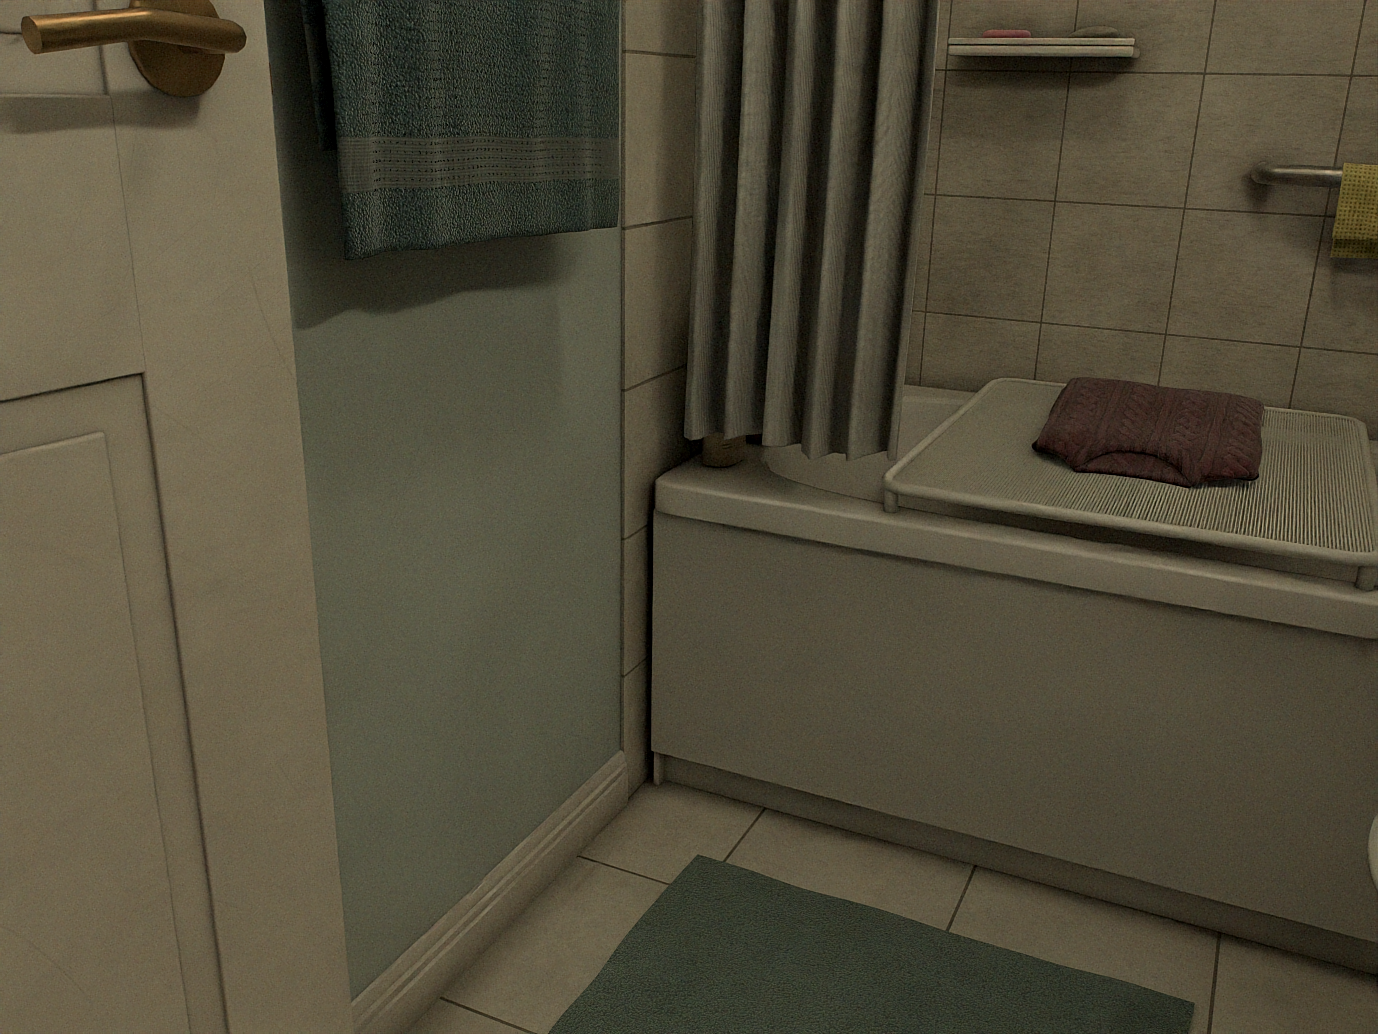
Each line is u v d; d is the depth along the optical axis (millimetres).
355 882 1204
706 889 1545
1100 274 2009
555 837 1554
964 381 2158
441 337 1189
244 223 736
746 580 1605
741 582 1609
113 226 663
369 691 1176
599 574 1570
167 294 699
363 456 1112
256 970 861
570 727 1565
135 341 687
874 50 1370
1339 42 1775
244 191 731
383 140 956
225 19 637
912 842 1645
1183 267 1952
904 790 1595
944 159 2063
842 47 1342
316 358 1036
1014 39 1875
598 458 1518
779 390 1504
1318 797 1367
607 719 1659
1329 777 1356
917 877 1587
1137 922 1510
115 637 712
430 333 1172
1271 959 1450
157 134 675
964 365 2150
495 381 1286
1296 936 1454
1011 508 1433
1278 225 1877
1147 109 1908
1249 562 1950
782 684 1628
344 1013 952
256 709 816
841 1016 1336
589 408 1477
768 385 1504
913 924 1491
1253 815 1405
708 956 1426
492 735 1394
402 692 1224
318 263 1020
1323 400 1921
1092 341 2045
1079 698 1455
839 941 1455
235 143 720
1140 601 1390
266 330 765
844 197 1411
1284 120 1833
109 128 650
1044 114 1975
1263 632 1341
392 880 1261
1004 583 1453
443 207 1028
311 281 1016
